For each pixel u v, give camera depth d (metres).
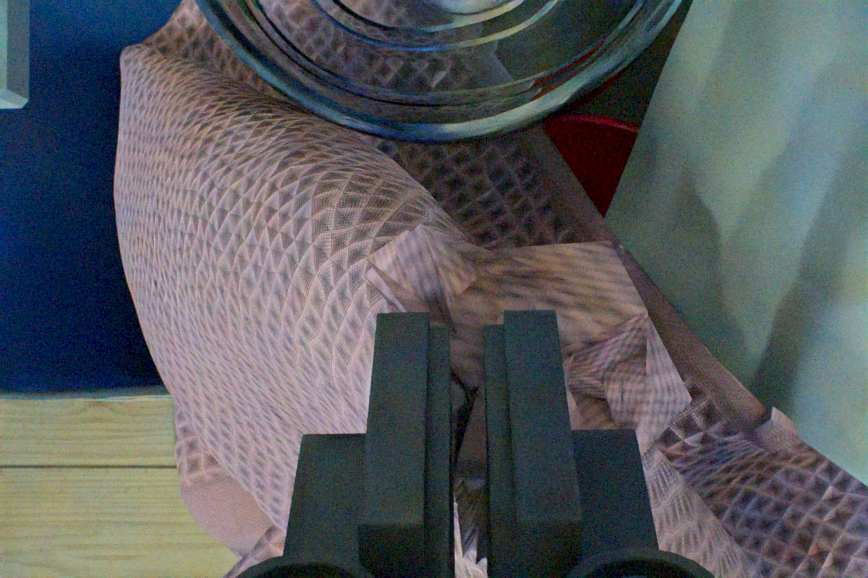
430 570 0.129
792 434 0.345
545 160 0.376
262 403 0.329
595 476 0.146
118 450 1.351
